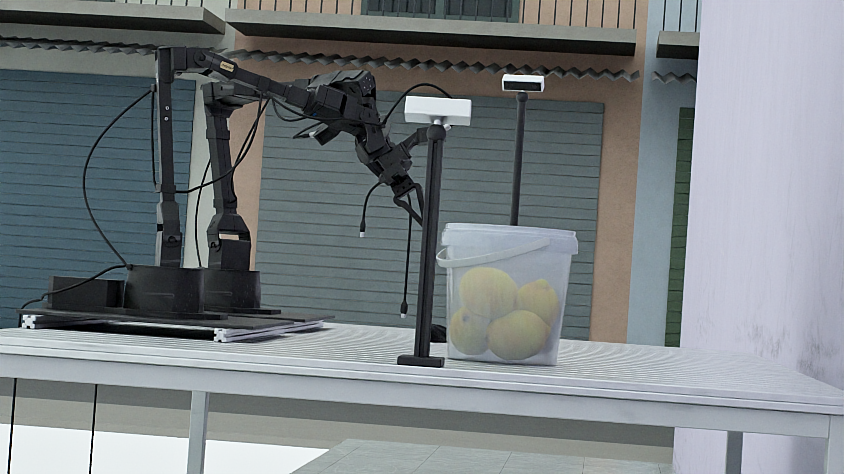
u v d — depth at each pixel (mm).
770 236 4521
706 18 8766
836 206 3239
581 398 2285
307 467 8029
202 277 2846
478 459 8885
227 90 3309
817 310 3425
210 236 3312
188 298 2808
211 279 3289
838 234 3185
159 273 2790
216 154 3356
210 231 3313
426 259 2334
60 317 2750
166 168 2833
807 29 3950
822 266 3391
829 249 3301
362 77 3180
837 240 3194
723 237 6369
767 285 4516
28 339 2351
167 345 2408
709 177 7548
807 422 2256
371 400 2311
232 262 3331
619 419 2279
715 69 7634
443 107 2331
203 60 2822
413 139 2917
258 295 3344
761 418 2262
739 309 5397
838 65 3347
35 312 2676
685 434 8166
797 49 4144
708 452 6431
